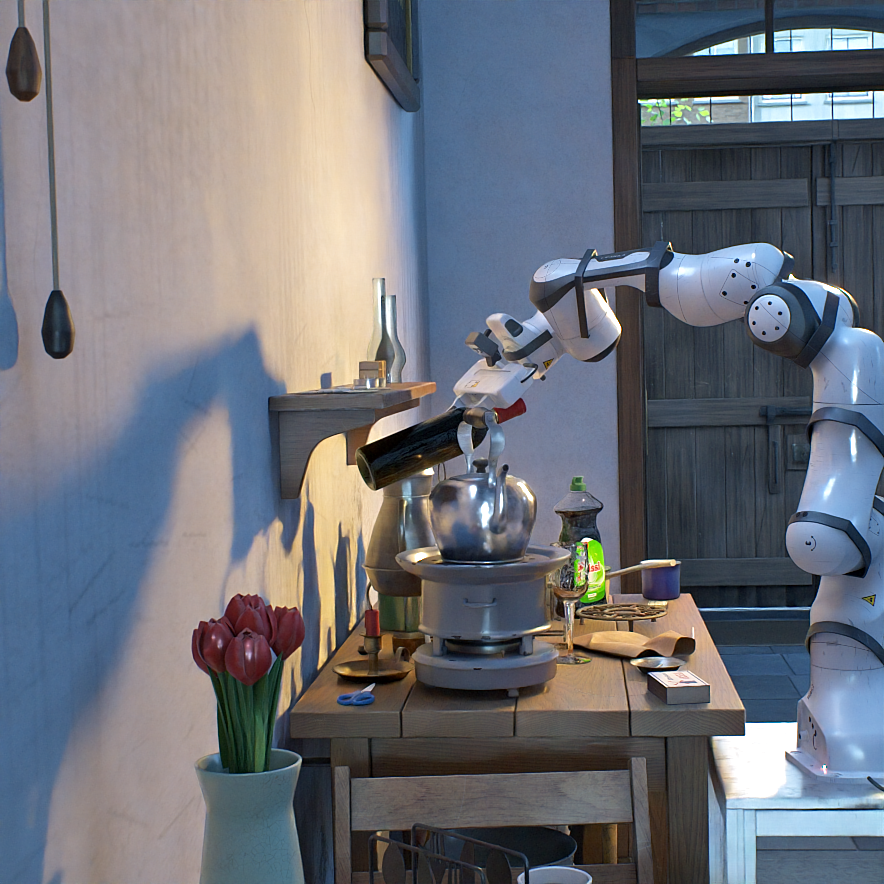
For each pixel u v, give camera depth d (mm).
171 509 1787
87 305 1493
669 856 2391
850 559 2295
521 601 2420
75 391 1452
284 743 2438
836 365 2330
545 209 4966
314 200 2824
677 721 2317
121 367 1601
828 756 2293
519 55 4945
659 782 2400
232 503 2104
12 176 1299
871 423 2320
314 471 2766
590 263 2578
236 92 2180
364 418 2428
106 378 1549
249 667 1445
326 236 2954
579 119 4942
